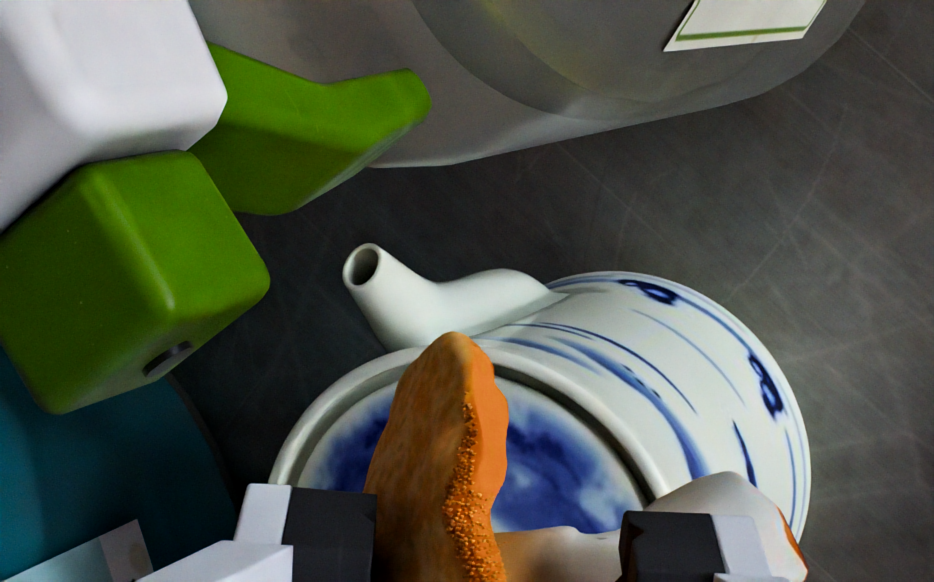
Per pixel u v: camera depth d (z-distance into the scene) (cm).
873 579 38.4
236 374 43.8
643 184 39.2
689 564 19.3
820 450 38.4
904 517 37.9
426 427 20.5
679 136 38.7
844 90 37.2
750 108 38.0
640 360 33.5
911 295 37.2
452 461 19.7
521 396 30.9
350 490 32.2
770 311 38.4
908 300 37.2
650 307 36.6
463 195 40.8
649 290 37.5
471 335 33.2
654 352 34.3
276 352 43.3
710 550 19.6
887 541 38.1
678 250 39.1
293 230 42.7
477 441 19.7
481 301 34.3
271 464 43.8
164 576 17.9
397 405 21.7
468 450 19.7
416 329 32.5
